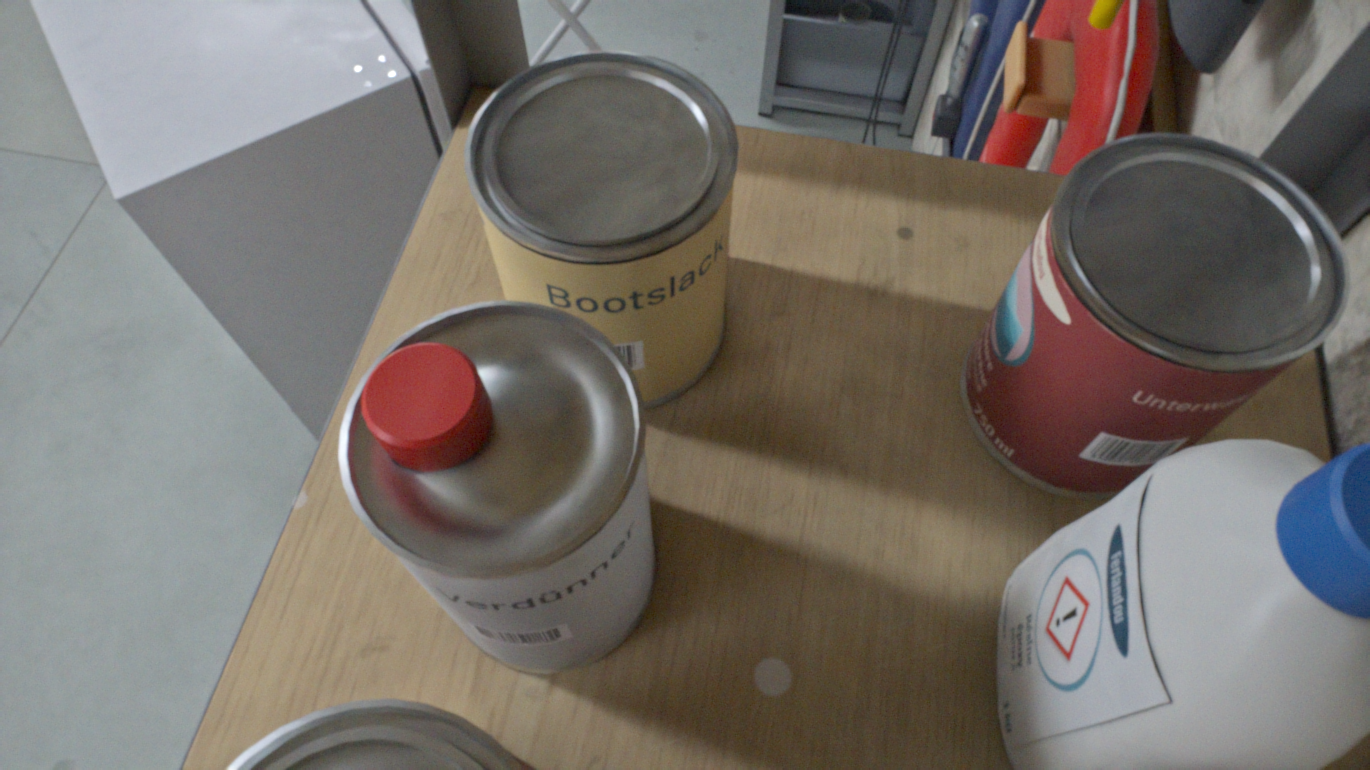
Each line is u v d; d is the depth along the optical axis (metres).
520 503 0.248
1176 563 0.228
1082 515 0.384
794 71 2.253
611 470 0.252
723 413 0.406
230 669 0.352
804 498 0.387
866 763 0.338
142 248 2.132
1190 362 0.286
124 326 2.030
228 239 1.260
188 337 2.017
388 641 0.358
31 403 1.936
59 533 1.799
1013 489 0.390
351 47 1.244
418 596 0.366
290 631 0.359
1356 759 0.339
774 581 0.370
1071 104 0.679
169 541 1.793
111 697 1.652
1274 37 0.530
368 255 1.438
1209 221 0.315
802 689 0.350
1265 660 0.207
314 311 1.468
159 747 1.612
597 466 0.253
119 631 1.709
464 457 0.250
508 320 0.275
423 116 1.285
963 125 1.140
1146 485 0.256
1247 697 0.210
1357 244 0.418
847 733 0.343
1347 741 0.209
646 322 0.345
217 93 1.202
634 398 0.260
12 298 2.063
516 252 0.318
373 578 0.370
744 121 2.335
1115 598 0.252
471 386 0.242
